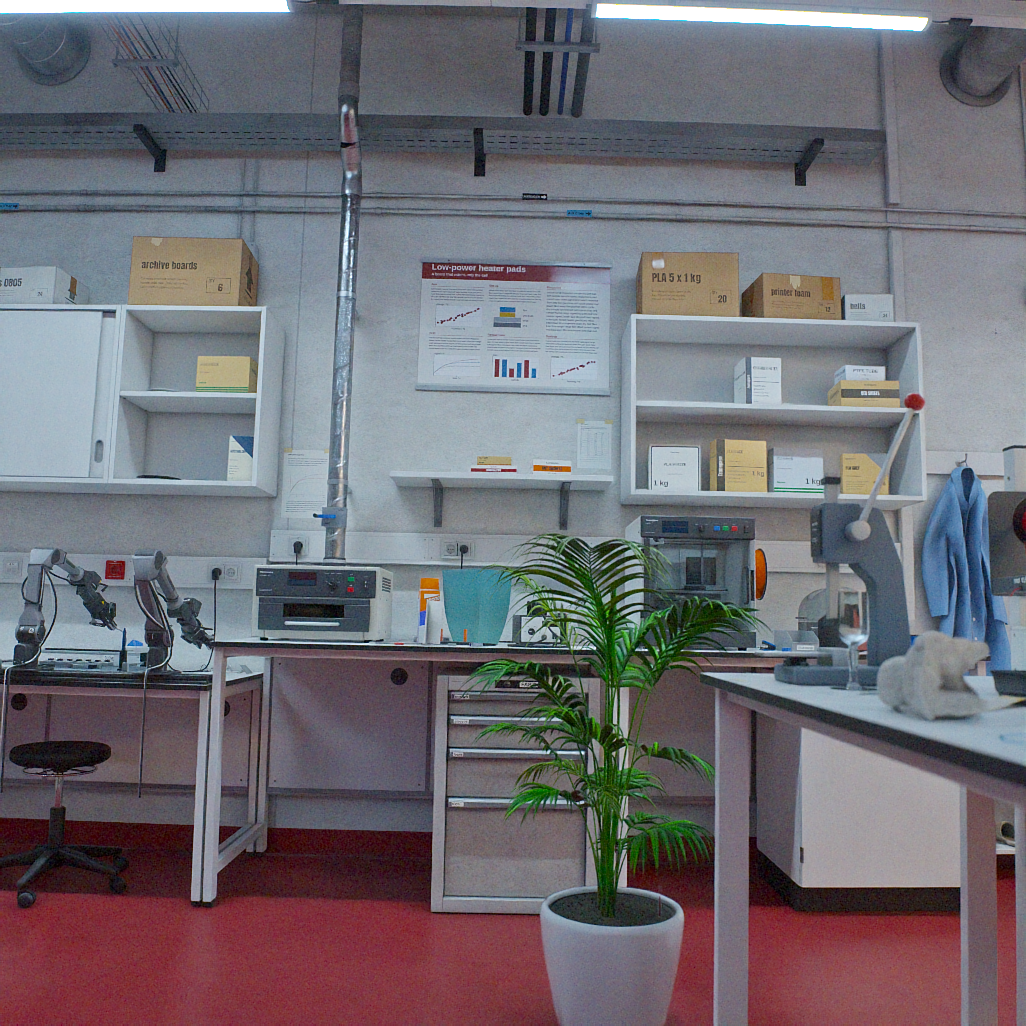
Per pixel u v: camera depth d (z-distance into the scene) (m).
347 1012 2.262
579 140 3.911
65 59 4.118
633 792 2.329
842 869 3.086
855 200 4.135
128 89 4.172
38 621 3.143
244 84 4.178
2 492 3.951
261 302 4.058
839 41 4.226
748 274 4.089
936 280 4.094
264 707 3.772
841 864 3.088
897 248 4.066
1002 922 3.011
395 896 3.238
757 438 3.978
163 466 3.944
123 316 3.702
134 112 4.159
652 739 3.779
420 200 4.118
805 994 2.419
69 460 3.637
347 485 3.693
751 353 4.022
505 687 3.145
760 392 3.742
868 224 4.084
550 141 3.925
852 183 4.144
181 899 3.122
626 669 2.458
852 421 3.871
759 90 4.193
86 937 2.715
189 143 3.980
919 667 0.962
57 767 3.130
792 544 3.878
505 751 3.117
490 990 2.424
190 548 3.930
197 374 3.717
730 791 1.751
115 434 3.645
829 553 1.526
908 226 4.087
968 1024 1.704
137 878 3.350
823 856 3.091
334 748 3.765
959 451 4.004
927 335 4.064
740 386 3.812
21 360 3.683
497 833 3.113
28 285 3.735
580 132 3.845
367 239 4.095
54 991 2.311
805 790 3.116
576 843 3.112
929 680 0.959
